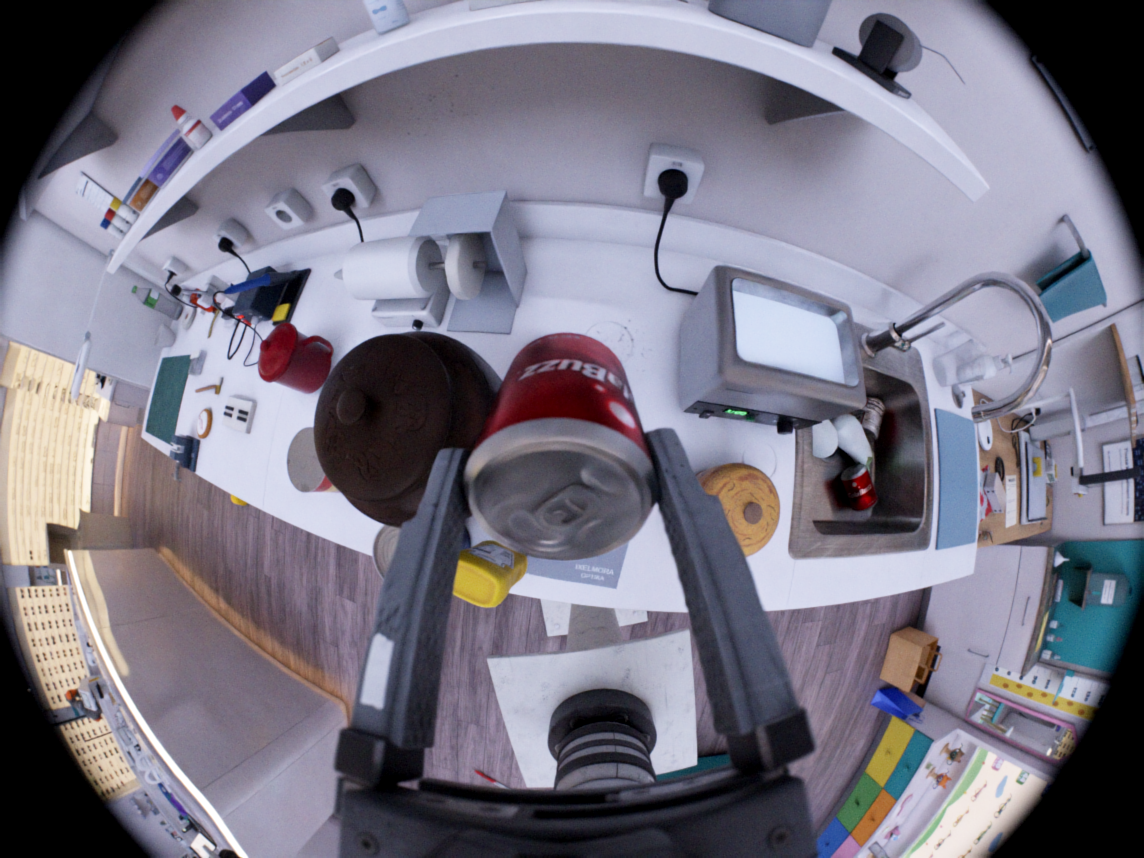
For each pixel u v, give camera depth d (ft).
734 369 0.917
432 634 0.217
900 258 1.022
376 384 0.666
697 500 0.274
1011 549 1.653
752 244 1.369
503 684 1.328
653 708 1.266
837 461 1.810
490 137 1.011
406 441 0.650
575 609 2.734
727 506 1.037
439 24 0.260
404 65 0.320
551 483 0.300
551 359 0.394
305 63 0.293
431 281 1.322
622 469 0.291
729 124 0.784
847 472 1.718
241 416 1.501
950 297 0.749
